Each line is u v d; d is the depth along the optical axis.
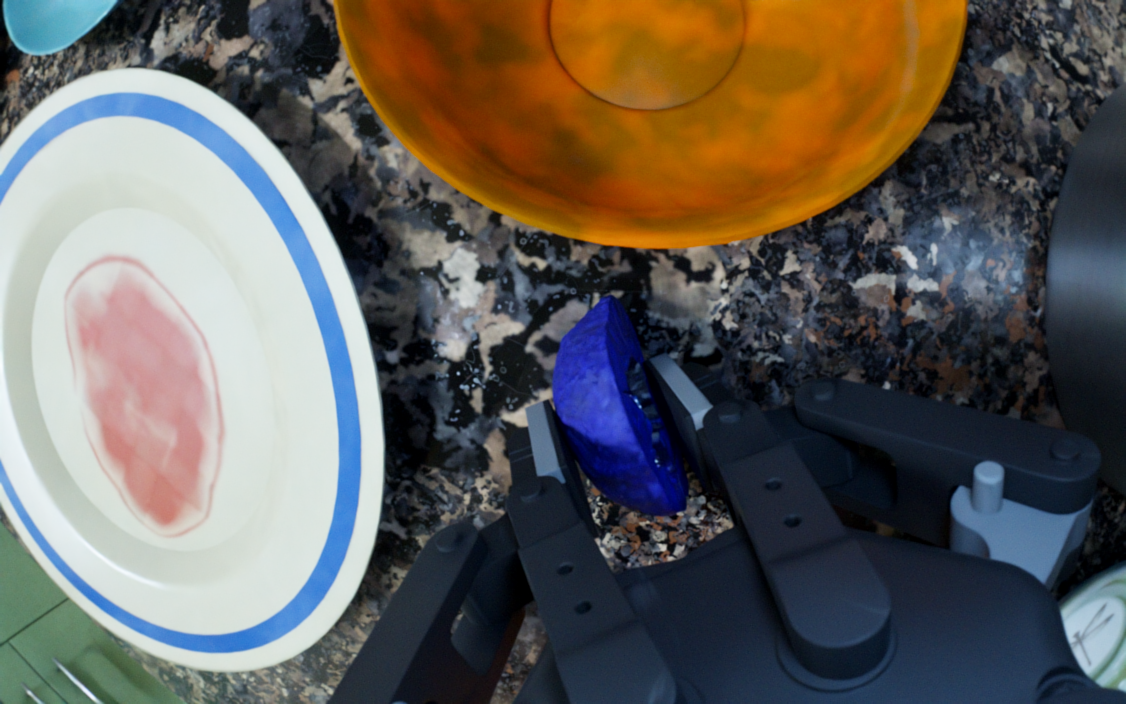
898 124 0.102
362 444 0.165
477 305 0.173
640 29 0.151
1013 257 0.152
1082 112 0.139
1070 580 0.168
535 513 0.108
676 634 0.073
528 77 0.150
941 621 0.058
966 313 0.157
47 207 0.172
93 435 0.198
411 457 0.185
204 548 0.199
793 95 0.139
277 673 0.213
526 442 0.143
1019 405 0.160
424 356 0.178
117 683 1.073
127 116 0.156
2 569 1.058
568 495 0.118
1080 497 0.065
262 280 0.164
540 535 0.101
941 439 0.084
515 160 0.139
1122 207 0.111
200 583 0.193
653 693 0.057
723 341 0.167
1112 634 0.161
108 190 0.171
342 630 0.203
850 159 0.109
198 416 0.188
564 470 0.121
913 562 0.067
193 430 0.189
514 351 0.175
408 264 0.173
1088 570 0.166
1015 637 0.051
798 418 0.111
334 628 0.203
